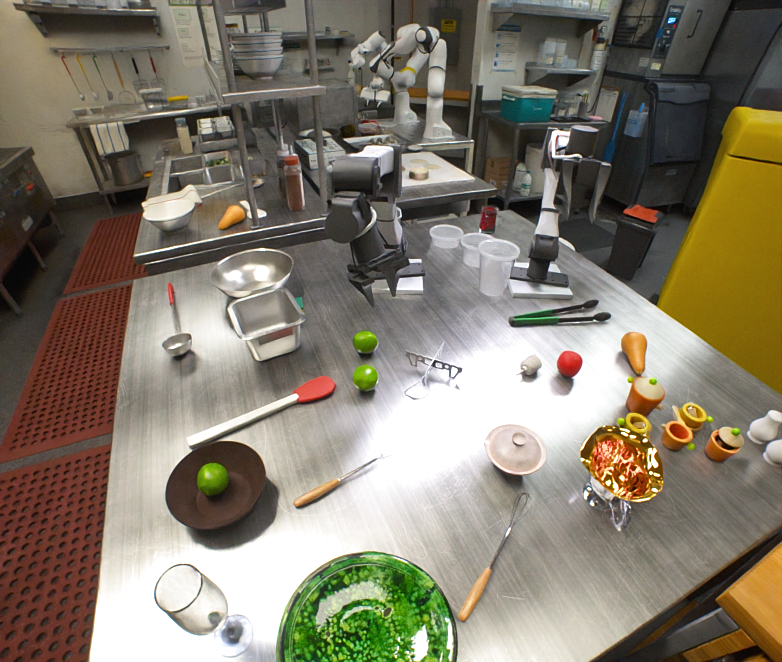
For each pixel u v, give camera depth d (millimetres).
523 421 862
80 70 3402
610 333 1098
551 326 1116
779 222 1562
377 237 740
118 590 577
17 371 2132
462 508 709
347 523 684
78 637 1188
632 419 829
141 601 567
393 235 1106
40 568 1340
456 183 1878
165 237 1434
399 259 746
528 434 760
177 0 3383
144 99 3731
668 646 596
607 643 537
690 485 734
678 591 589
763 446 802
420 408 887
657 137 3370
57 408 1919
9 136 3470
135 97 3690
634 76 3346
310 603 556
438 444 816
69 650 1162
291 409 878
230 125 2416
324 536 665
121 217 3805
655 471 653
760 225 1603
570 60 3382
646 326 1127
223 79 1503
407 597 572
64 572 1333
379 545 656
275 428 837
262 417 854
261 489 684
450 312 1157
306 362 991
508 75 3309
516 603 584
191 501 692
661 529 669
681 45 3208
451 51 4536
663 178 3664
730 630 490
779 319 1742
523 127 3078
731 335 1899
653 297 2470
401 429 843
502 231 1575
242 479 740
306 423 850
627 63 3366
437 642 520
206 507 692
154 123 3893
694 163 3713
